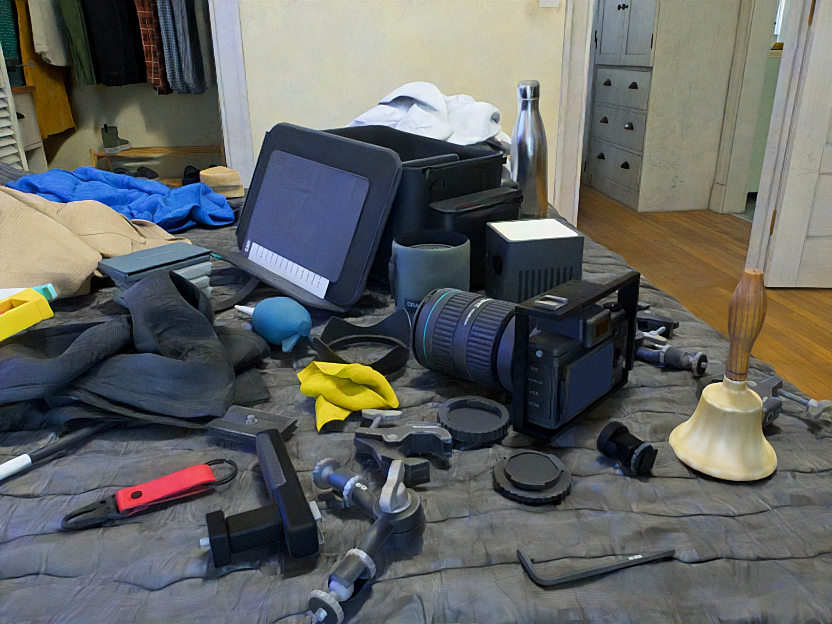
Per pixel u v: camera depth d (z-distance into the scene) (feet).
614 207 13.682
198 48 11.349
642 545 1.489
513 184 3.356
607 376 2.018
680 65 12.286
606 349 1.974
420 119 4.160
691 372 2.216
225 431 1.893
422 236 2.663
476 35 7.523
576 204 8.327
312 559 1.477
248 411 1.981
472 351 2.035
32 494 1.700
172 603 1.358
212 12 7.098
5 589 1.407
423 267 2.422
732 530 1.537
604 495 1.663
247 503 1.658
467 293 2.186
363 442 1.788
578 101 7.875
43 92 10.889
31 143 10.104
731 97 12.419
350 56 7.451
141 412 2.002
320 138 3.038
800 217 8.568
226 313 2.863
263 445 1.711
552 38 7.629
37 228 2.892
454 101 4.458
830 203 8.516
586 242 3.791
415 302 2.475
